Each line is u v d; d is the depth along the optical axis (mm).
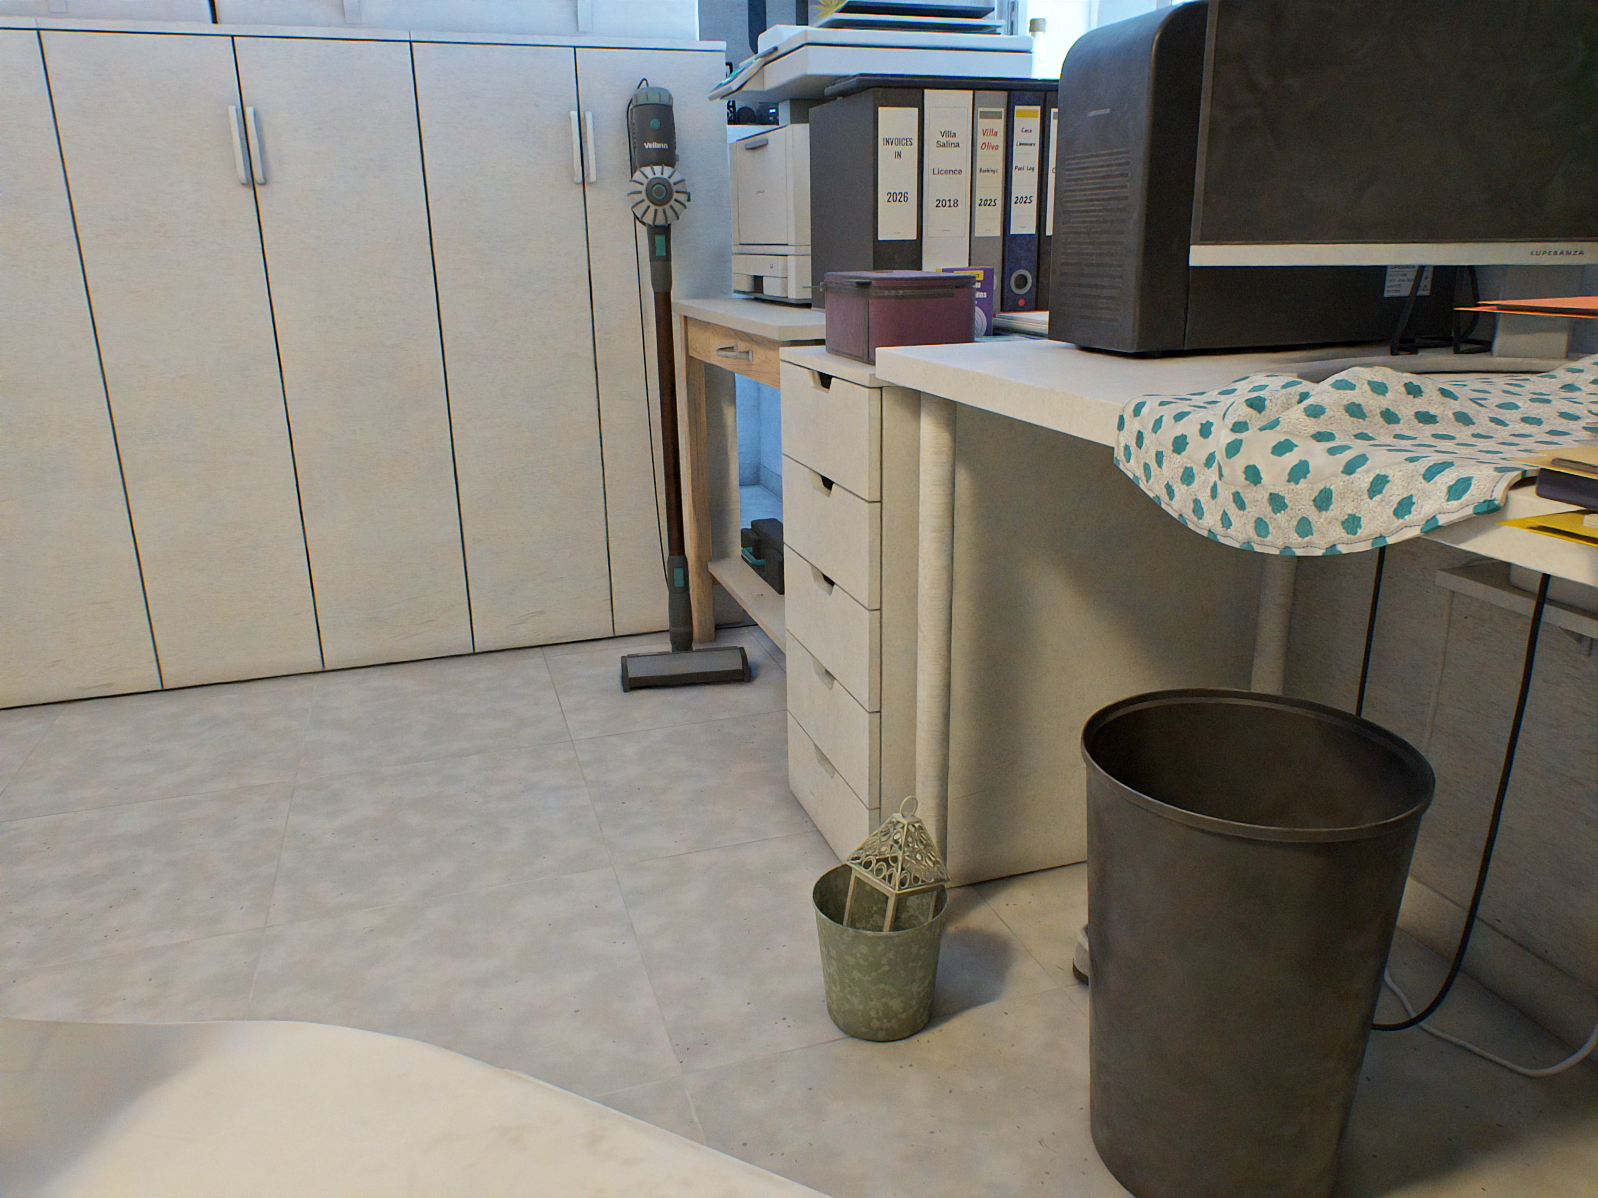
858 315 1436
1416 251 953
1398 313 1227
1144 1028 1001
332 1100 485
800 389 1587
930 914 1306
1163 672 1588
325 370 2247
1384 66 929
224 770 1970
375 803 1845
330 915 1541
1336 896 901
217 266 2142
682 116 2324
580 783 1902
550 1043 1289
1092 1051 1100
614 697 2255
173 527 2238
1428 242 948
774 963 1424
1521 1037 1274
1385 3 917
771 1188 444
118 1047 462
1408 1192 1072
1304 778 1118
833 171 1803
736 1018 1325
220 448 2226
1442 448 651
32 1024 432
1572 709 1223
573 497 2465
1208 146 999
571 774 1934
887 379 1293
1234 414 729
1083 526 1484
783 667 2397
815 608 1626
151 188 2076
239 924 1523
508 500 2424
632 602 2569
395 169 2190
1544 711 1255
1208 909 923
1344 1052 972
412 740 2076
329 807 1835
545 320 2349
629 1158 455
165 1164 443
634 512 2515
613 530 2511
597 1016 1332
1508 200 917
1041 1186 1085
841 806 1608
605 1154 456
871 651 1439
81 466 2161
